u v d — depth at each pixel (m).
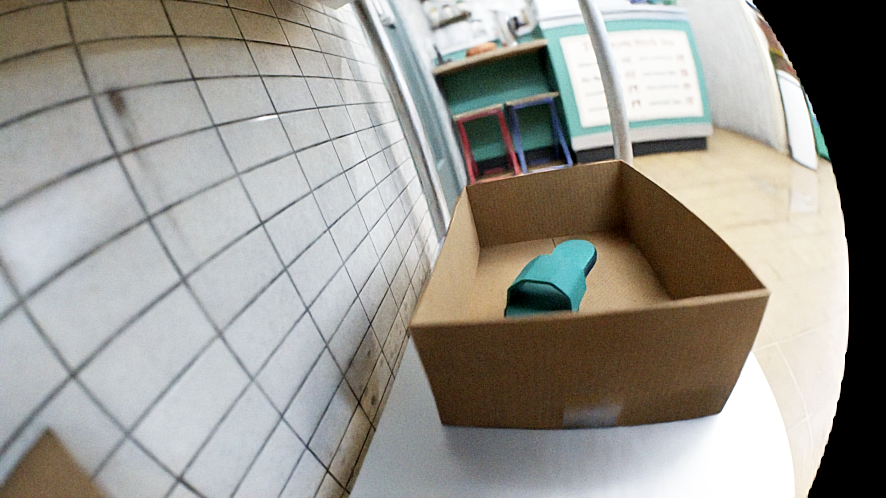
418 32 1.501
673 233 0.230
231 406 0.222
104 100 0.145
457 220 0.403
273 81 0.305
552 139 1.617
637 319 0.145
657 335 0.142
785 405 0.144
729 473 0.096
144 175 0.177
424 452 0.266
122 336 0.157
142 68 0.167
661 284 0.277
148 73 0.172
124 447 0.144
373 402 0.419
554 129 1.461
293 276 0.307
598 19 0.303
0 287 0.094
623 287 0.309
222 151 0.240
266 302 0.271
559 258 0.322
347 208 0.421
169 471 0.166
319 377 0.323
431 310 0.269
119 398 0.149
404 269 0.586
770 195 0.441
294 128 0.333
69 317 0.130
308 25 0.386
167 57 0.185
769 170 0.517
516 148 1.750
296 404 0.286
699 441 0.135
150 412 0.165
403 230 0.611
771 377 0.200
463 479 0.227
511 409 0.233
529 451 0.221
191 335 0.202
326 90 0.411
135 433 0.153
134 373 0.161
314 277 0.338
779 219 0.358
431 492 0.228
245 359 0.242
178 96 0.199
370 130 0.536
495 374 0.219
